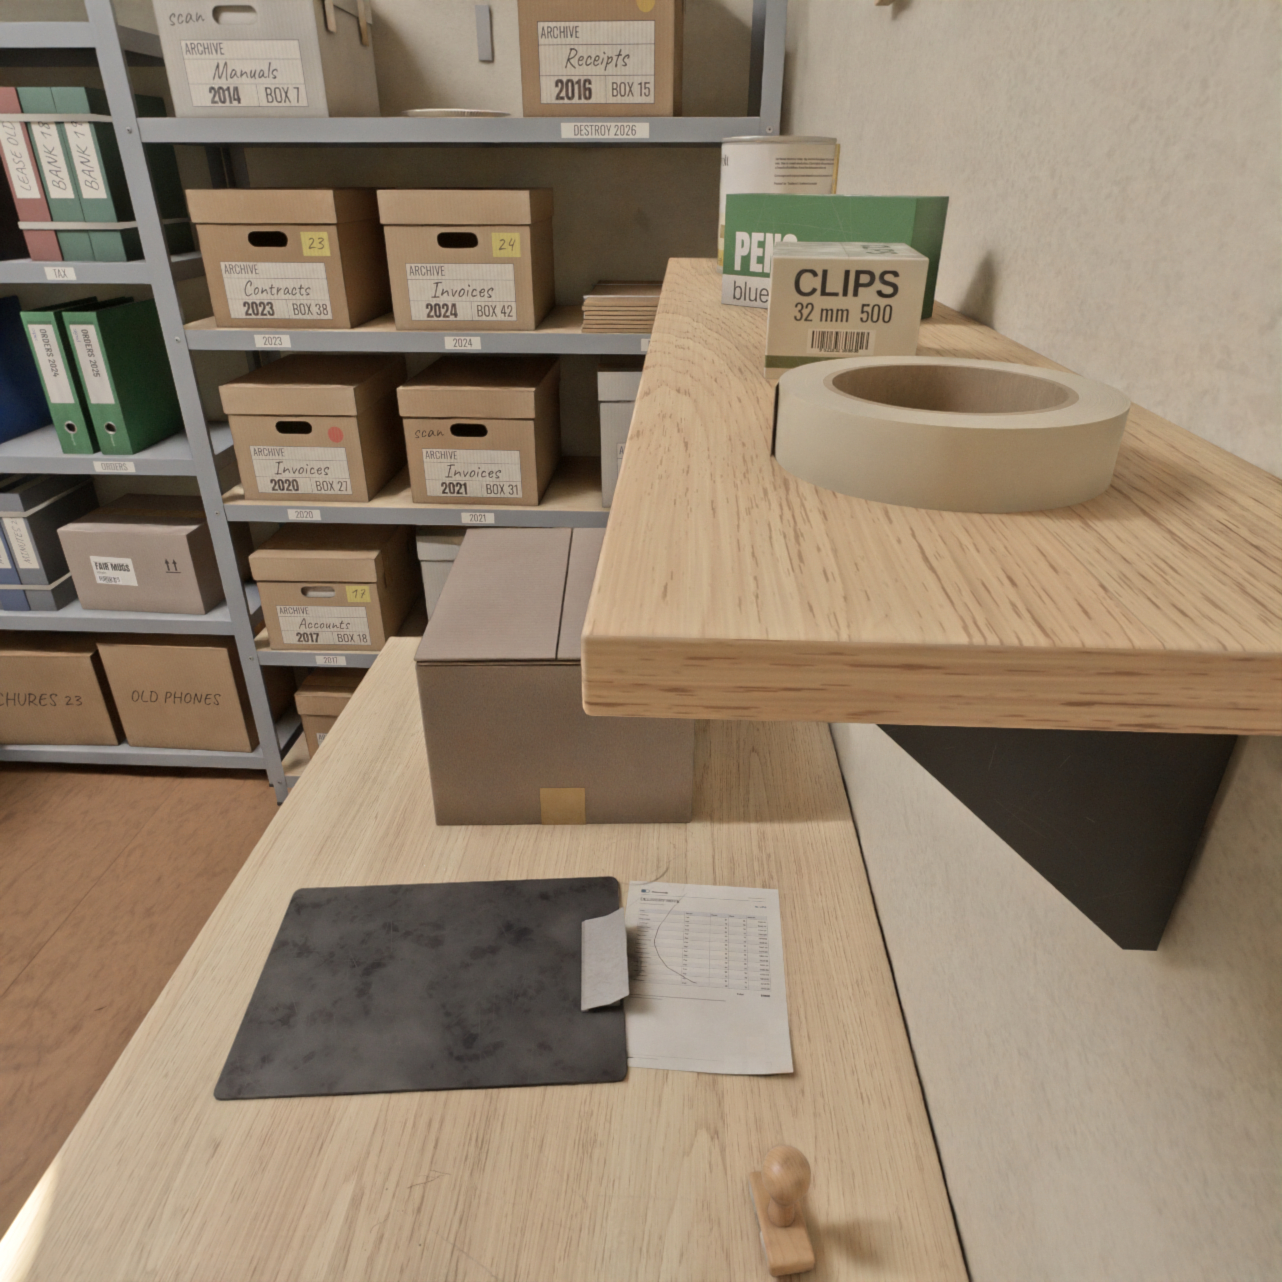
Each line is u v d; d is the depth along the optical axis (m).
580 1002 0.760
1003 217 0.572
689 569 0.225
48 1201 0.616
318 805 1.002
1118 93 0.423
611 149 2.045
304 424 2.099
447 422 1.942
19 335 2.230
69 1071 1.712
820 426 0.277
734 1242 0.593
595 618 0.200
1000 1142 0.538
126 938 2.009
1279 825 0.298
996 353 0.495
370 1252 0.588
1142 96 0.400
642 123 1.635
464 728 0.912
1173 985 0.358
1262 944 0.305
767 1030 0.739
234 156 2.087
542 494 2.065
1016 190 0.551
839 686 0.197
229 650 2.334
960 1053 0.615
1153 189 0.389
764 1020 0.748
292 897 0.871
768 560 0.230
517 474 1.986
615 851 0.935
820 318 0.416
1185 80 0.366
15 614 2.295
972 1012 0.593
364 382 1.978
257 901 0.870
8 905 2.098
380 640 2.188
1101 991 0.417
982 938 0.577
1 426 2.181
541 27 1.593
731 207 0.643
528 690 0.892
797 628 0.196
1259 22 0.319
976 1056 0.583
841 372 0.321
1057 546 0.239
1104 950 0.415
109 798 2.457
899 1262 0.583
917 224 0.563
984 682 0.194
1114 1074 0.403
